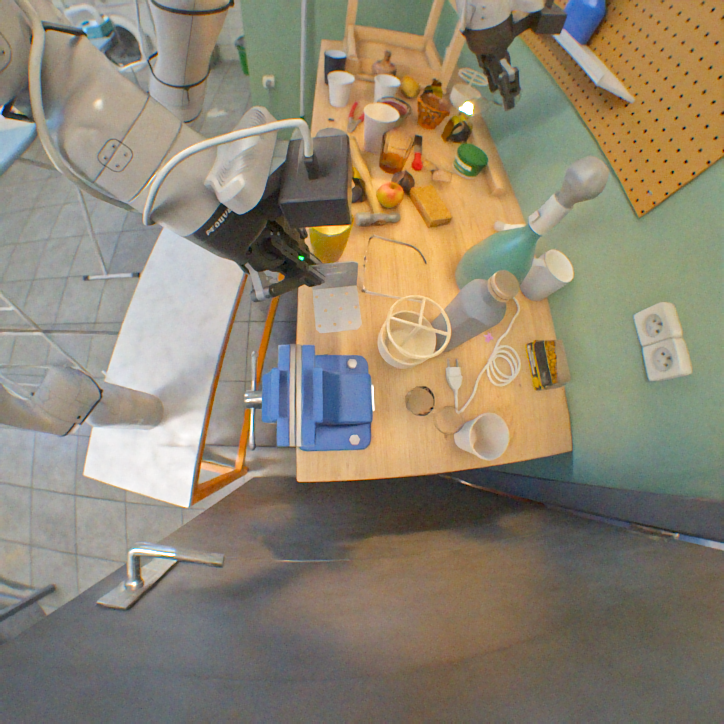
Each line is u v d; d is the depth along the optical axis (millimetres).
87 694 111
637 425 421
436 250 654
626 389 451
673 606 180
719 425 280
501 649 191
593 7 317
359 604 290
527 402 586
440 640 216
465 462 532
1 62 63
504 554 402
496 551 418
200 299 742
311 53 1236
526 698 133
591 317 539
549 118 580
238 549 431
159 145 139
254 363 476
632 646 152
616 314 475
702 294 309
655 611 183
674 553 273
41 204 1409
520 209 753
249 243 225
